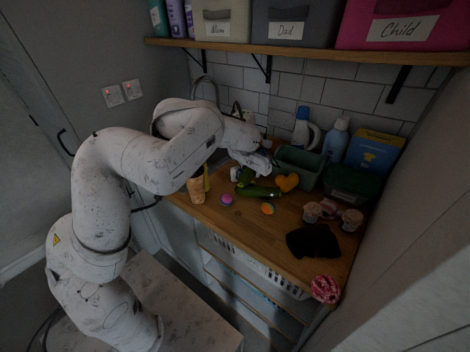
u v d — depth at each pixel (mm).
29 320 1361
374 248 448
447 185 252
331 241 610
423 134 534
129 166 311
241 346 601
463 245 172
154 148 301
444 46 445
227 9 671
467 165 231
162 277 710
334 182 758
